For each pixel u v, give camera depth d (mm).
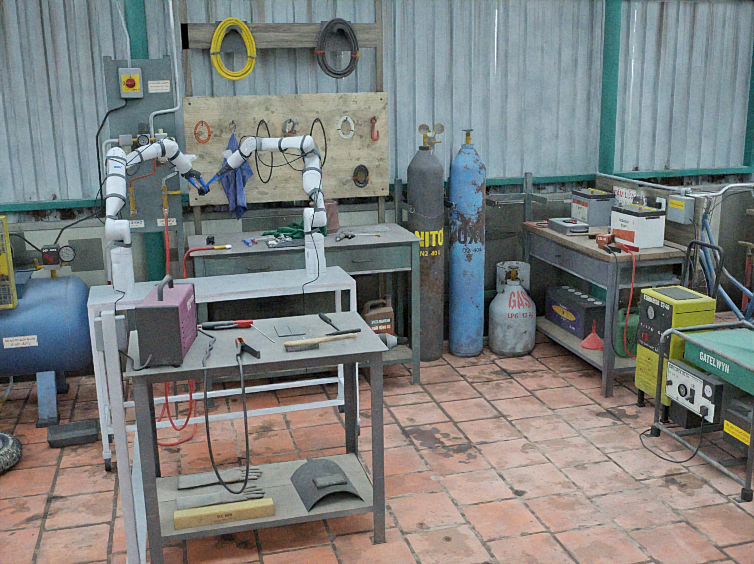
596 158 5238
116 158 3736
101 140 4659
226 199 4691
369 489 3122
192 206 4870
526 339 5047
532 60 5195
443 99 5108
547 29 5174
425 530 3126
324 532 3121
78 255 4683
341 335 2879
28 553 3003
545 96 5275
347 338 2879
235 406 4364
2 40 4409
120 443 2729
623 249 4287
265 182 4682
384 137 4845
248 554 2981
